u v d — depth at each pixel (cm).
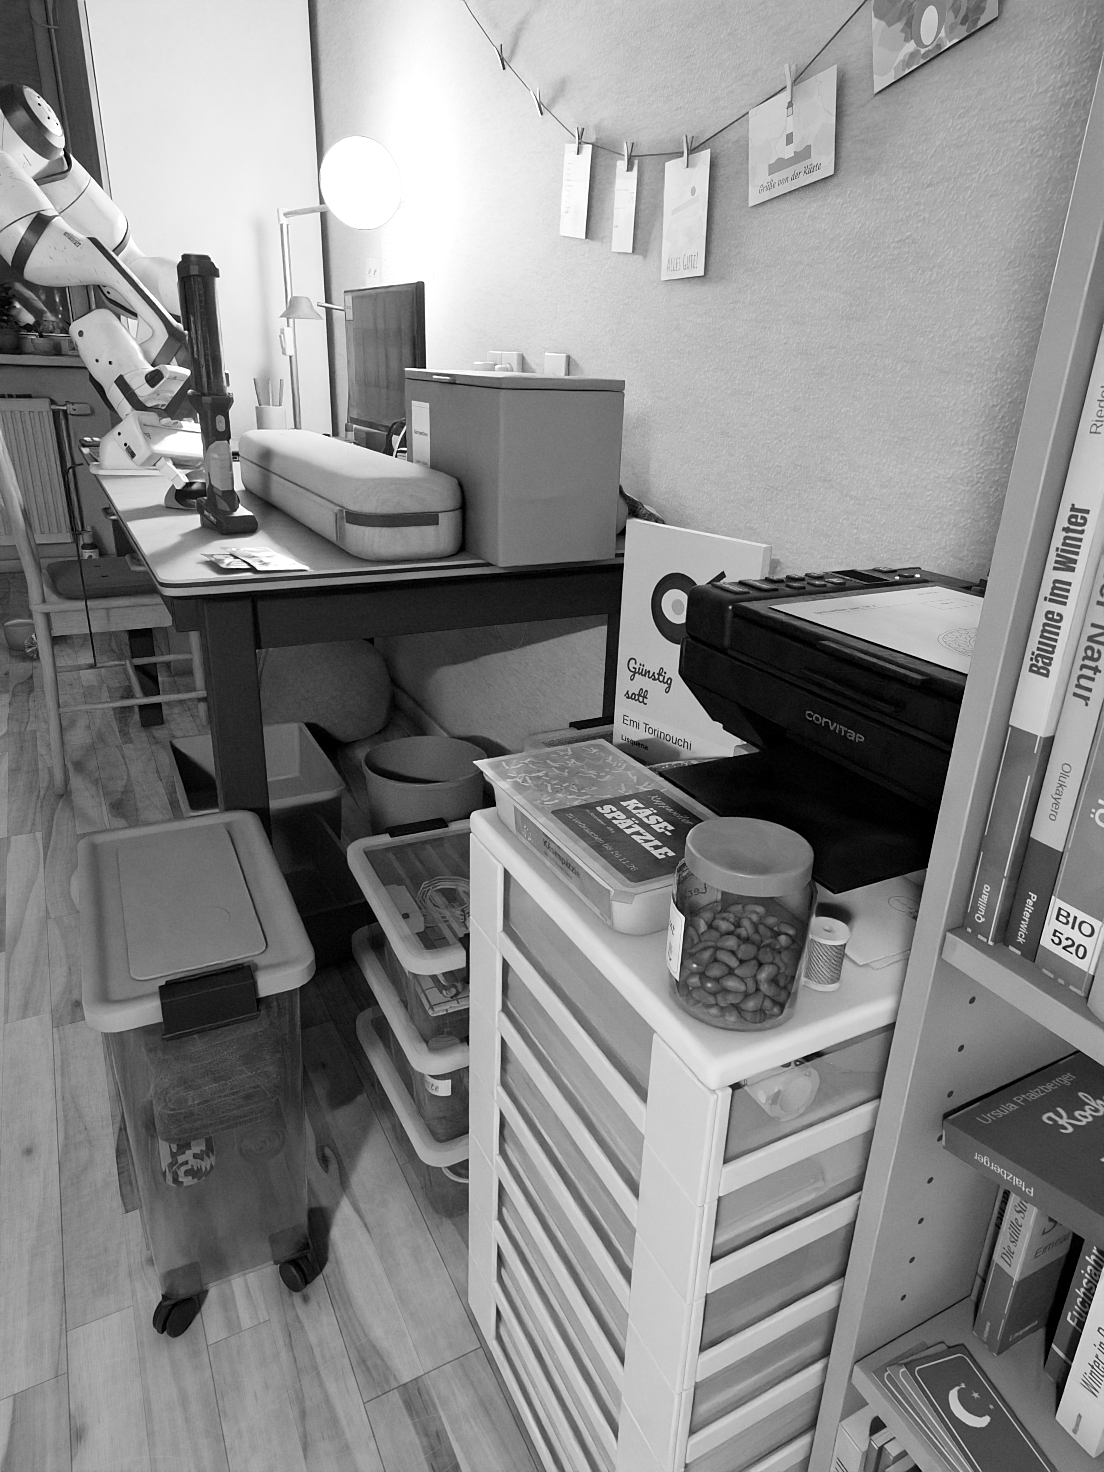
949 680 63.0
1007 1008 53.1
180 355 157.3
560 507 118.3
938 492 102.3
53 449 404.2
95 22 238.3
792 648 75.8
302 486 134.3
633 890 61.7
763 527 127.9
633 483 154.4
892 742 67.9
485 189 185.8
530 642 197.2
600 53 145.7
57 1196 117.3
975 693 43.6
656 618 118.7
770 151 115.8
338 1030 146.8
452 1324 103.4
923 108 97.6
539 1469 90.6
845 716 71.7
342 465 123.9
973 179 93.8
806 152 110.9
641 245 143.3
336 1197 118.2
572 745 84.4
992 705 43.0
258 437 160.5
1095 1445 54.4
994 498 96.5
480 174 186.7
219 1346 100.5
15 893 180.1
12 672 298.0
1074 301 37.1
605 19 143.4
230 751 121.3
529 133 167.8
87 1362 98.7
